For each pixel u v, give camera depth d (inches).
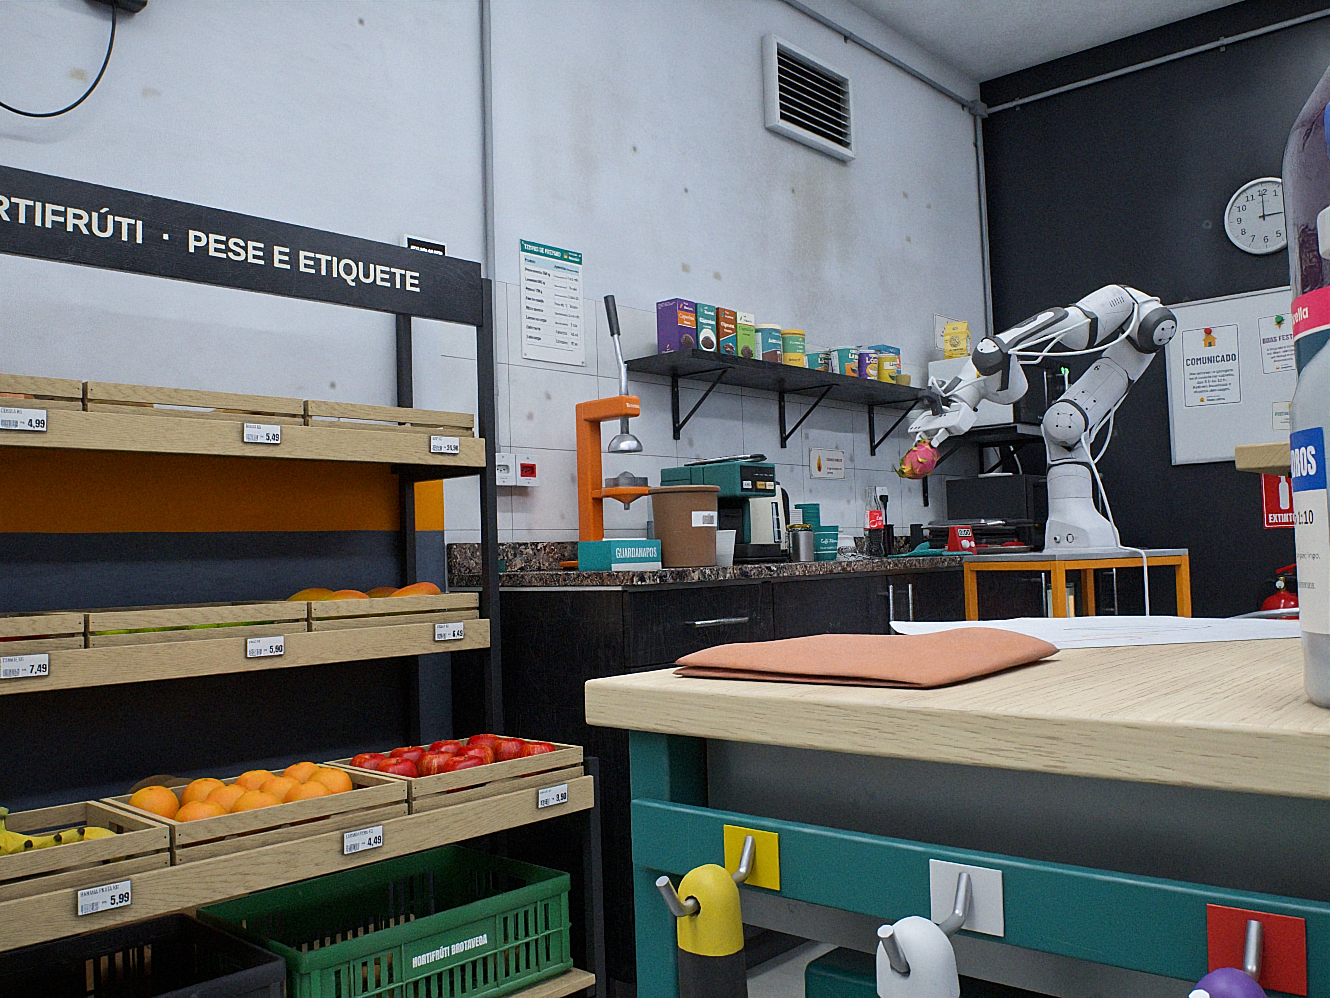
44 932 52.88
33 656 63.33
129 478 80.25
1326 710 15.78
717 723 21.13
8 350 74.60
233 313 86.88
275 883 61.92
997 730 17.35
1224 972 13.87
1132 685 19.51
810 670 21.64
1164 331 107.10
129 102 81.52
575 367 113.73
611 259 118.45
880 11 159.82
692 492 92.58
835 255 150.21
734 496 108.50
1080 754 16.45
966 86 182.24
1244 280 157.66
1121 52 169.72
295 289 77.36
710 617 92.49
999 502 157.40
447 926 72.45
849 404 150.60
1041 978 18.44
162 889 57.26
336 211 94.19
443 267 86.88
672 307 116.66
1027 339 106.03
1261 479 155.82
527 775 78.95
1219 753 15.14
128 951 70.60
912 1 157.01
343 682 92.24
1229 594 158.57
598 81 118.49
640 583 85.08
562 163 113.95
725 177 133.60
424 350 100.14
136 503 80.53
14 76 75.58
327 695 91.08
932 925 16.40
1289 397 153.05
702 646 91.55
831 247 149.61
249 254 74.91
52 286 76.93
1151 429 166.37
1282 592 149.68
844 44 155.19
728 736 20.96
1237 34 158.28
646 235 122.70
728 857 20.93
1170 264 164.69
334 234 79.87
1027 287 179.87
